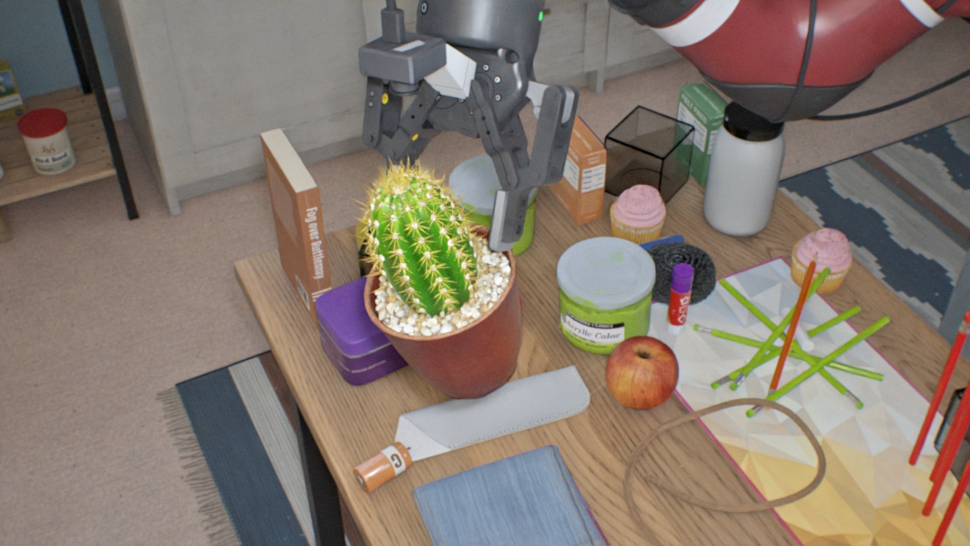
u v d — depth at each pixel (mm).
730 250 1278
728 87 952
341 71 2462
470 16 658
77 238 2456
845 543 992
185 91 2324
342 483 1045
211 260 2401
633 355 1070
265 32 2323
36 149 2346
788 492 1032
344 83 2484
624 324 1131
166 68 2265
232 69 2341
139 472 1993
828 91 942
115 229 2477
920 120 2761
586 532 974
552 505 1001
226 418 2075
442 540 981
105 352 2206
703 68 946
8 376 2161
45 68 2632
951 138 2699
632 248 1159
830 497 1028
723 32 903
